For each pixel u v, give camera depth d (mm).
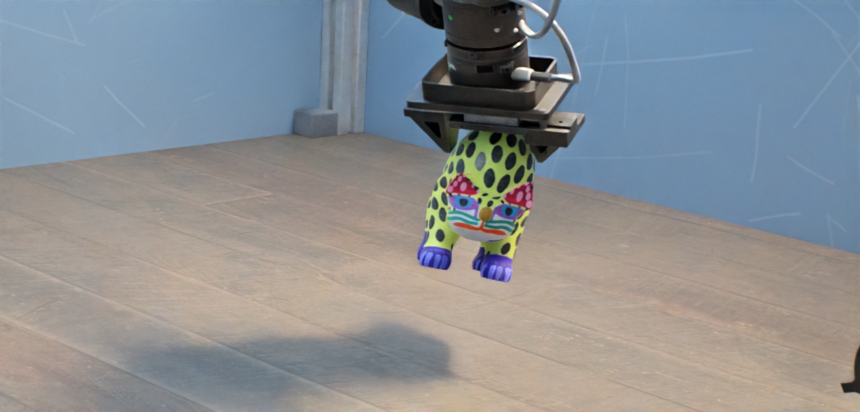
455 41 1277
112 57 2023
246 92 2160
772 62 1776
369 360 1374
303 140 2185
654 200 1920
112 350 1377
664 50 1872
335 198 1893
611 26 1919
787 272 1670
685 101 1864
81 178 1940
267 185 1941
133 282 1559
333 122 2213
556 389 1325
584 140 1978
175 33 2069
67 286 1540
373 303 1522
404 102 2183
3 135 1961
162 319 1458
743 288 1611
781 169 1792
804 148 1768
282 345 1402
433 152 2143
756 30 1783
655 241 1764
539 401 1298
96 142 2041
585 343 1436
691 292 1592
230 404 1269
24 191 1872
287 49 2183
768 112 1791
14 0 1924
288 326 1451
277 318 1471
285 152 2112
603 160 1963
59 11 1963
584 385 1336
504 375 1352
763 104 1793
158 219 1778
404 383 1325
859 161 1725
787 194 1792
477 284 1591
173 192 1893
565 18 1965
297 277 1592
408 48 2159
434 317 1489
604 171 1965
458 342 1426
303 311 1492
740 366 1395
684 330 1480
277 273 1602
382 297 1541
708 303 1560
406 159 2099
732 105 1821
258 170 2012
